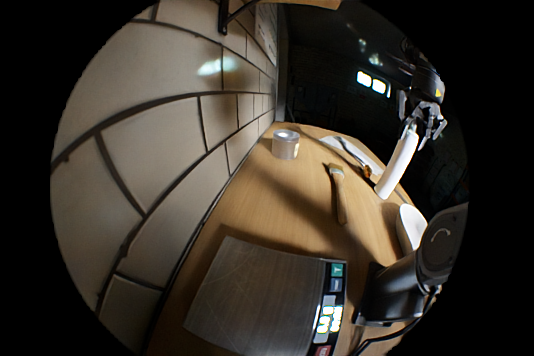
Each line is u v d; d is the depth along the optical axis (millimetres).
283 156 332
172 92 79
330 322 59
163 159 96
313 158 354
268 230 177
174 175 116
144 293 58
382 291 61
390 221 167
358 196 230
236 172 303
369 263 116
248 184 256
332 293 86
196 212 167
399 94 83
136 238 68
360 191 243
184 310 78
